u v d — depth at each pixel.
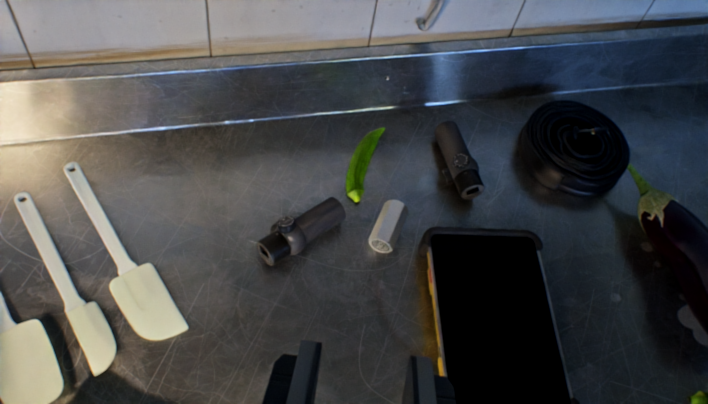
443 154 0.812
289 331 0.669
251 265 0.706
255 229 0.732
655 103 0.934
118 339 0.642
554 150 0.812
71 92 0.711
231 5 0.709
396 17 0.780
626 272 0.763
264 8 0.723
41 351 0.611
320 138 0.819
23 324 0.621
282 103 0.806
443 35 0.825
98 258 0.688
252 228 0.733
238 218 0.738
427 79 0.829
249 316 0.673
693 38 0.882
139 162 0.764
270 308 0.681
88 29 0.694
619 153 0.826
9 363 0.602
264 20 0.738
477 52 0.806
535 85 0.892
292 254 0.703
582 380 0.679
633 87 0.947
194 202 0.742
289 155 0.798
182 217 0.729
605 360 0.696
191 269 0.694
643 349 0.709
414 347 0.676
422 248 0.714
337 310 0.689
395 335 0.681
